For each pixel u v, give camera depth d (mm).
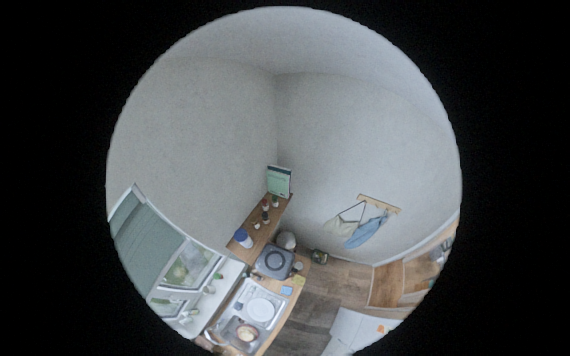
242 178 501
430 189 270
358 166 551
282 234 1433
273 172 652
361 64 132
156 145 121
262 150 587
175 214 213
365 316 341
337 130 488
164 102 91
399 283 720
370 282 1049
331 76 307
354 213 793
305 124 549
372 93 265
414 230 493
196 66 99
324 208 926
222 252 468
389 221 636
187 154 218
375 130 375
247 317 445
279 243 1333
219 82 196
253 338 292
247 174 530
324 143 573
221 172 367
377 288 895
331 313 801
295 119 553
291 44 120
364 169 540
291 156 740
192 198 270
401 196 468
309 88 398
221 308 459
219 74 177
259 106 420
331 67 232
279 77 403
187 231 260
